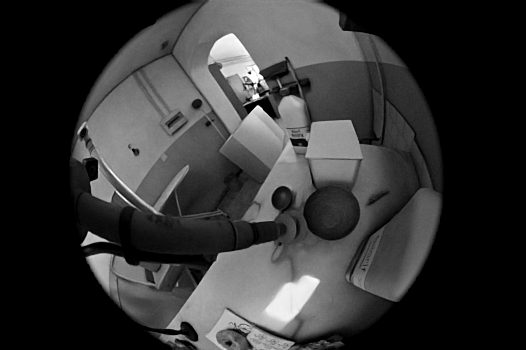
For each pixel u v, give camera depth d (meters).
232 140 1.236
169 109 1.045
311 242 0.210
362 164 0.248
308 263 0.183
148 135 0.944
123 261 0.338
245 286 0.198
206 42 0.633
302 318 0.095
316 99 0.770
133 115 0.700
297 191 0.315
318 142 0.218
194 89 1.230
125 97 0.494
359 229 0.167
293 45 0.439
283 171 0.393
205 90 1.321
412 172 0.111
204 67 1.118
